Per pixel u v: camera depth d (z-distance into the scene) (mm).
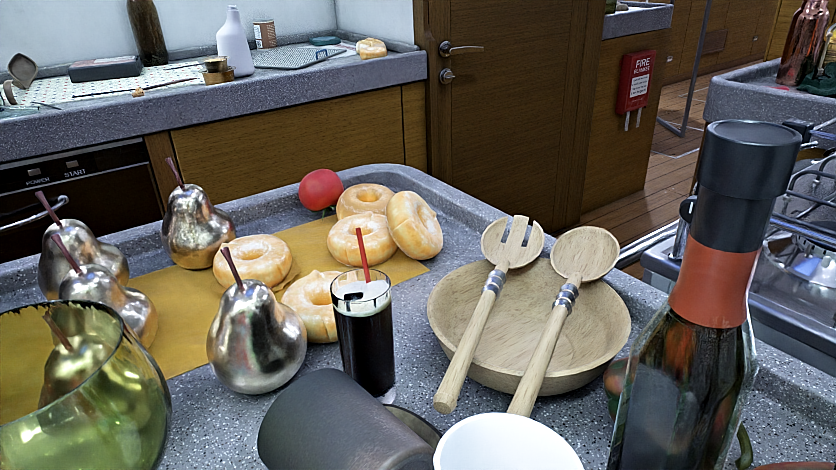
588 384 466
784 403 432
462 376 391
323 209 756
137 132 1374
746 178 204
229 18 1561
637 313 528
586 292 520
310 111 1638
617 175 2804
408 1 1780
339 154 1752
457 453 316
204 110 1447
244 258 624
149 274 650
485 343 510
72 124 1287
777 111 1164
